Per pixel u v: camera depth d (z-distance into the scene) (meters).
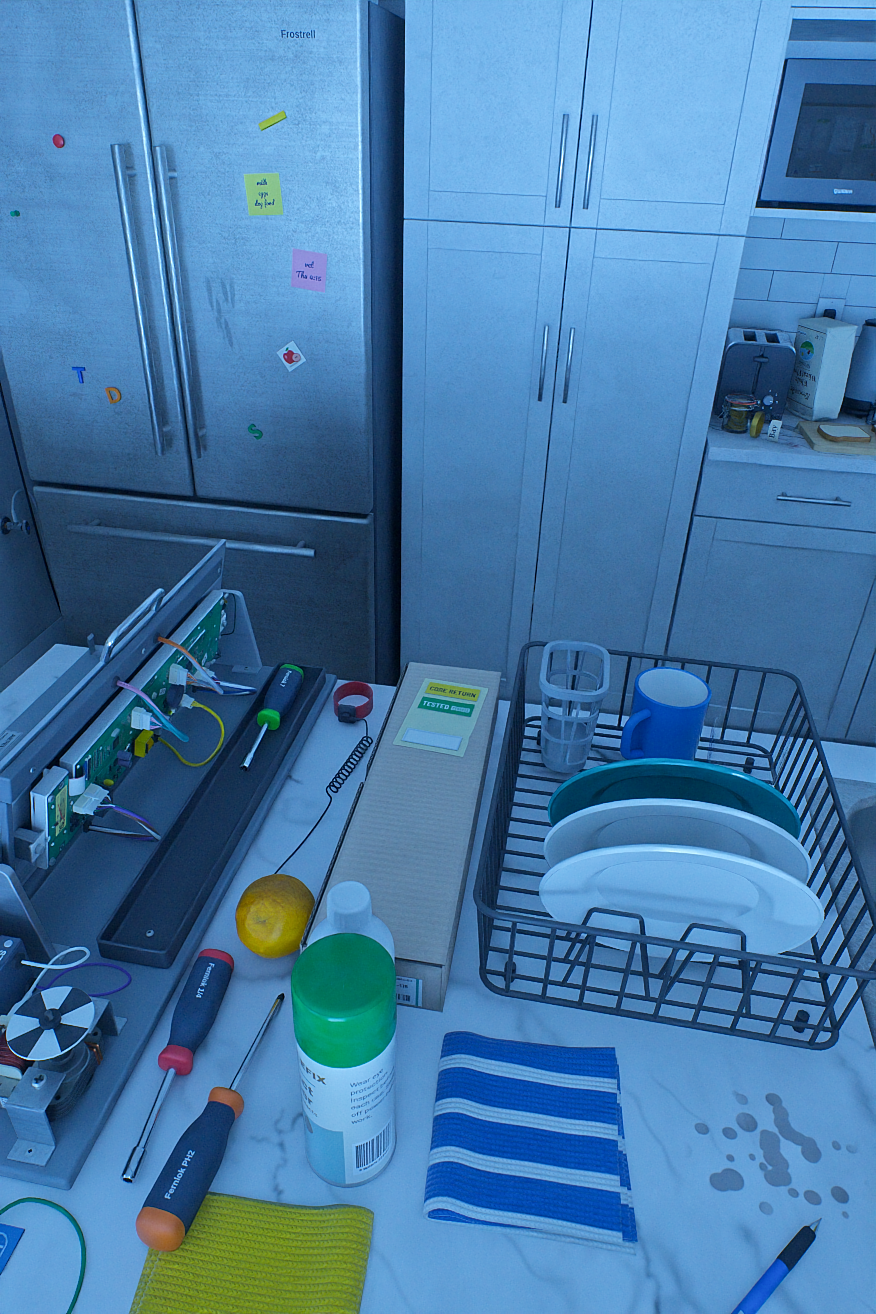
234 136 1.719
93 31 1.669
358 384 1.933
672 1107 0.644
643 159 1.813
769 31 1.661
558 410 2.105
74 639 2.461
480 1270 0.548
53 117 1.761
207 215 1.805
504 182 1.881
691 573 2.260
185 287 1.891
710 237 1.857
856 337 2.439
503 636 2.472
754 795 0.679
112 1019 0.647
